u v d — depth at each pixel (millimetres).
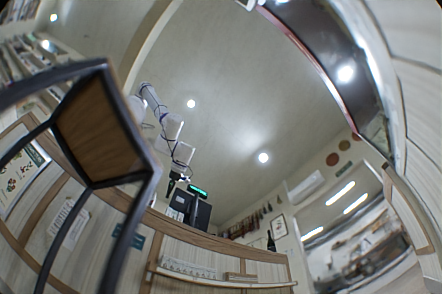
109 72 262
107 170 451
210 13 1747
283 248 2565
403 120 213
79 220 409
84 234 392
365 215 4434
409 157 254
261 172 3540
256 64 2237
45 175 364
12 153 128
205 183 3785
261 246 2836
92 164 440
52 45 1068
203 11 1723
